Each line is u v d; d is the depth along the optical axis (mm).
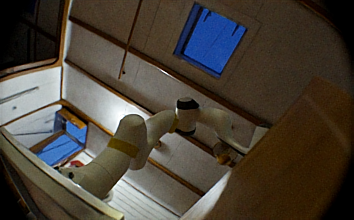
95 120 2541
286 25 1229
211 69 1905
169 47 1659
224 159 1255
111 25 1800
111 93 2196
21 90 1855
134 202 2577
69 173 394
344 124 111
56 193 240
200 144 1943
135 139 572
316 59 1234
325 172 104
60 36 1999
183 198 2513
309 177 118
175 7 1490
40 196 361
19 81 1769
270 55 1365
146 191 2781
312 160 127
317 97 180
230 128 763
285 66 1352
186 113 802
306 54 1252
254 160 253
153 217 2498
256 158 251
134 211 2459
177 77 1725
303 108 200
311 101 189
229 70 1537
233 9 1324
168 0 1485
